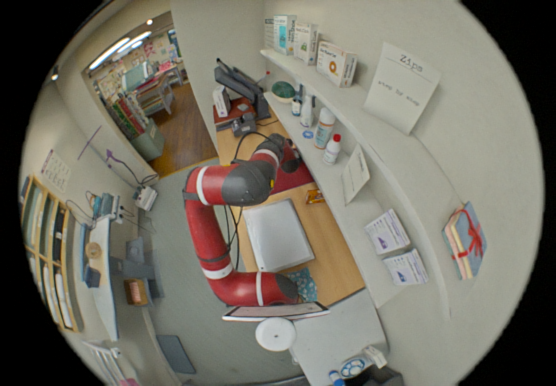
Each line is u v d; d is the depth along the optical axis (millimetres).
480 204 178
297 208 1037
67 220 473
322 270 848
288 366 1034
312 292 787
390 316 600
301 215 1014
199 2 517
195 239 399
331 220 997
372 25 257
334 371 497
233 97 1582
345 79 413
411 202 242
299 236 928
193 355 1008
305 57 522
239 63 1252
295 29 462
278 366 1034
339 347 606
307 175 1156
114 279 947
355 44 373
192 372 830
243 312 342
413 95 246
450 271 168
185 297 1397
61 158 451
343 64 367
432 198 246
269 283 485
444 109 220
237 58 1195
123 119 1585
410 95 252
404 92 257
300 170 1177
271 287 477
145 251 1615
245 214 993
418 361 271
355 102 396
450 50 104
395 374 382
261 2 706
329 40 469
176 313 1277
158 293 1361
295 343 638
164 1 328
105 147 1174
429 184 263
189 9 542
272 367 1025
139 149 2083
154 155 2360
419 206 238
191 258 1636
